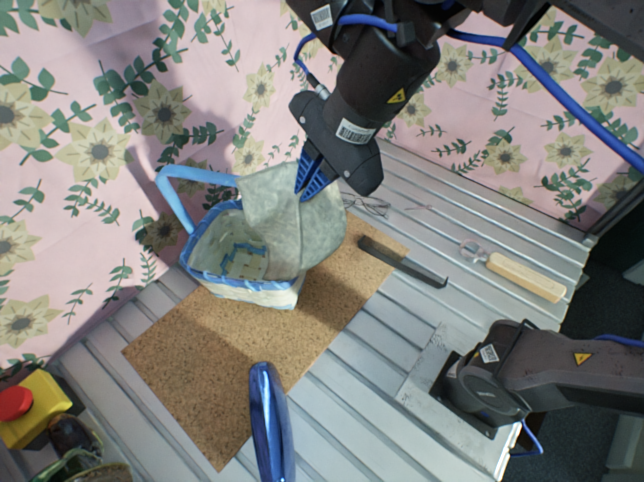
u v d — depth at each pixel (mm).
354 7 206
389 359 509
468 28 546
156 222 526
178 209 466
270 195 382
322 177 326
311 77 281
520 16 145
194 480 420
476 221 664
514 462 1099
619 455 1065
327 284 578
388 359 511
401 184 725
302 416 472
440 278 595
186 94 455
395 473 424
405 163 769
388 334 529
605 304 1427
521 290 574
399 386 484
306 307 553
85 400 485
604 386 248
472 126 652
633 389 232
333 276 587
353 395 477
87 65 349
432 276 591
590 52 471
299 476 422
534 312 550
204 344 517
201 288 574
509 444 442
